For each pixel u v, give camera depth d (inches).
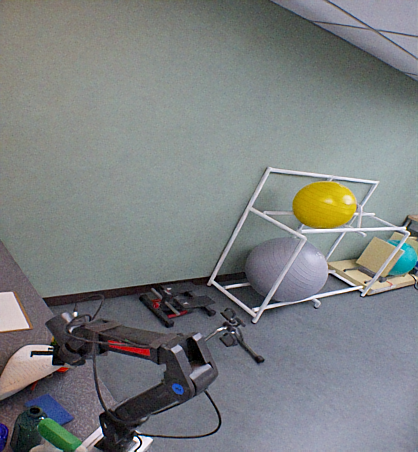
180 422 80.82
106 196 92.98
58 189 85.02
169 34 78.05
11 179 77.95
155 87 83.47
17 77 67.39
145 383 88.22
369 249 181.69
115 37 72.59
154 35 76.50
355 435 90.52
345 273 174.89
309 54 101.82
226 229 126.53
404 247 178.16
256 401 92.69
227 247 130.05
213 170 107.47
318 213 115.69
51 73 70.24
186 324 113.10
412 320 159.18
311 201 116.01
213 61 87.46
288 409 93.08
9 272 59.95
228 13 82.18
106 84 77.24
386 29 79.74
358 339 132.98
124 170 91.46
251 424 85.59
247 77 95.31
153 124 88.54
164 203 104.59
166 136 92.37
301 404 95.91
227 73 91.44
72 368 45.95
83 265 101.81
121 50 74.77
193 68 85.77
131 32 73.65
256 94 100.07
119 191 94.19
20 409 38.64
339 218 116.37
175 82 85.39
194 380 28.49
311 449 83.16
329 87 113.65
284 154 120.33
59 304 104.95
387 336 140.67
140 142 89.41
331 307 149.53
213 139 100.94
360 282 170.10
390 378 116.61
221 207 118.62
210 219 119.09
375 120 136.72
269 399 94.52
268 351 112.36
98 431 37.41
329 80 111.89
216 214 119.27
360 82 120.02
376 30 82.51
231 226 127.07
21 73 67.36
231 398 91.36
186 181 104.30
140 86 81.46
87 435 38.19
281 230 145.53
